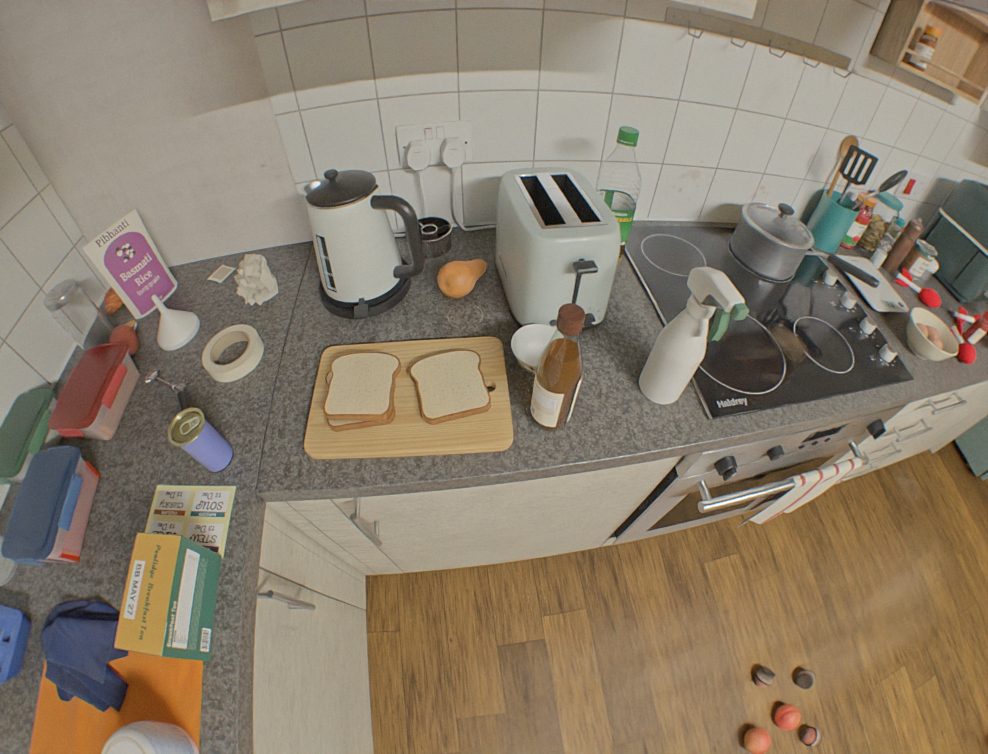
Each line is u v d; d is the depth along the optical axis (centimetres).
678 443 57.1
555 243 55.1
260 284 73.2
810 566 123.0
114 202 66.7
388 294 71.8
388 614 117.7
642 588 123.2
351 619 91.7
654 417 59.8
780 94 68.1
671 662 107.7
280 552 62.7
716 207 92.3
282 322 71.0
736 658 106.4
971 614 99.8
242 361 62.1
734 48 60.7
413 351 64.9
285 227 83.0
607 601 121.1
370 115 66.8
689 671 105.4
